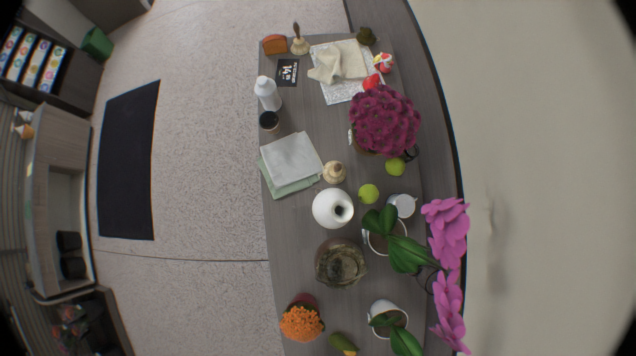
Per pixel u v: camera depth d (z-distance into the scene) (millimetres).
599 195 138
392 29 846
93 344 1005
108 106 1592
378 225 563
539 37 200
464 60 451
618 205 97
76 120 1266
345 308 709
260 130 780
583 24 93
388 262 728
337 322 702
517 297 308
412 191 756
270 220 745
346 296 714
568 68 162
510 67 303
